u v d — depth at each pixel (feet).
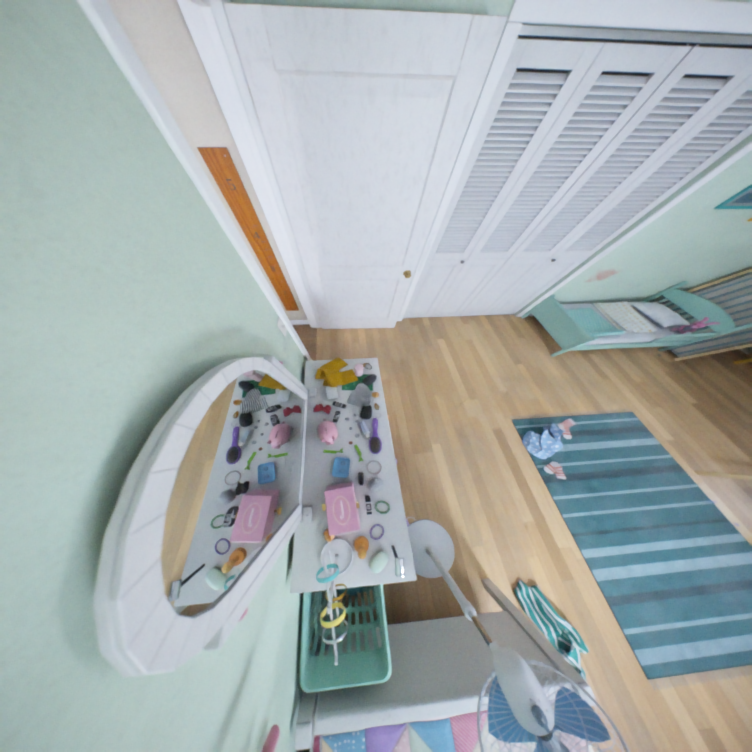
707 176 3.868
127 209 0.915
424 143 2.906
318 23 2.032
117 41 0.883
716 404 6.368
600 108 3.036
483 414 6.031
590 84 2.800
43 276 0.641
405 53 2.210
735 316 6.522
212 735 1.147
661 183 4.082
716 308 6.323
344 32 2.082
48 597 0.599
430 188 3.441
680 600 3.952
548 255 5.622
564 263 5.972
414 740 2.265
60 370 0.662
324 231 4.101
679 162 3.767
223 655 1.282
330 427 3.043
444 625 3.194
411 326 8.033
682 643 3.652
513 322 8.277
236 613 1.173
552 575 4.124
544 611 3.766
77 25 0.783
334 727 2.188
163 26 2.180
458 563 4.197
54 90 0.702
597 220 4.723
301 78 2.349
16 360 0.576
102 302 0.792
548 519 4.641
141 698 0.815
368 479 2.932
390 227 4.070
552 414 6.074
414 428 5.756
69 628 0.635
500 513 4.687
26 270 0.607
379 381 3.852
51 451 0.628
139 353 0.916
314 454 3.107
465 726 2.319
